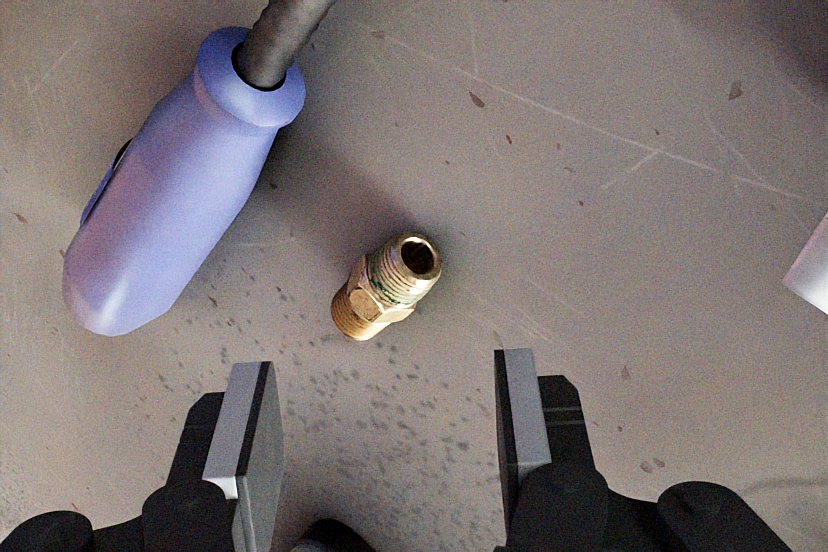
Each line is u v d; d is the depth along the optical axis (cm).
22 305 37.9
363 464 31.2
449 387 27.6
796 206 19.8
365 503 32.2
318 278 28.3
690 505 16.2
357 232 26.7
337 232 27.1
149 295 28.9
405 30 22.8
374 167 25.3
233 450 18.5
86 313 29.9
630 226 22.1
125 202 26.5
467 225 24.5
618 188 21.8
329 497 33.1
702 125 20.1
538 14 20.9
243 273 30.0
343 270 27.6
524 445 18.1
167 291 28.9
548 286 24.1
